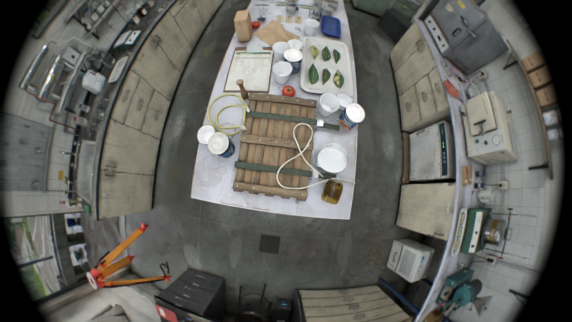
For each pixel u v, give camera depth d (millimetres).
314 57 804
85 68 624
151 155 1451
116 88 799
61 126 527
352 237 1571
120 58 841
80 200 654
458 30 515
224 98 778
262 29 825
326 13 853
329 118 771
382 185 1634
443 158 1015
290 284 1506
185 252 1528
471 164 759
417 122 1332
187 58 1678
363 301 1132
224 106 773
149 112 1301
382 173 1649
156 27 935
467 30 421
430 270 1196
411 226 1237
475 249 523
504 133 360
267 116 715
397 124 1718
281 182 698
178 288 1033
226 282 1497
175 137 1671
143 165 1333
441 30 719
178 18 1164
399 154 1676
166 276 1348
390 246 1553
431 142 1190
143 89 1124
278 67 735
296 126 711
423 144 1314
